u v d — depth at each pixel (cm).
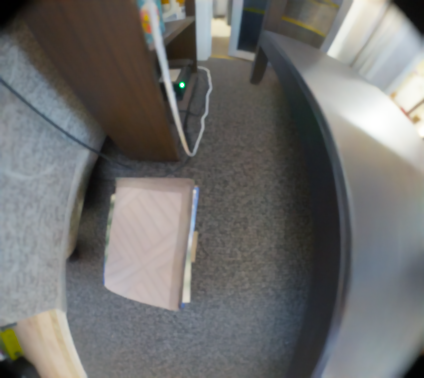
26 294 6.4
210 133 38.4
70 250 21.6
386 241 7.6
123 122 20.6
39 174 10.7
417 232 7.4
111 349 20.3
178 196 25.2
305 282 27.3
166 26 15.5
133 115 19.2
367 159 10.3
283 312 25.2
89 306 24.0
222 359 21.4
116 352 20.1
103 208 31.9
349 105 13.4
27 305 6.0
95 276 26.8
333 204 11.0
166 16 13.3
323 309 8.7
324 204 12.4
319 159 13.5
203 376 19.3
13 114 5.1
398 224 8.1
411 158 12.4
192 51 32.7
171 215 24.2
